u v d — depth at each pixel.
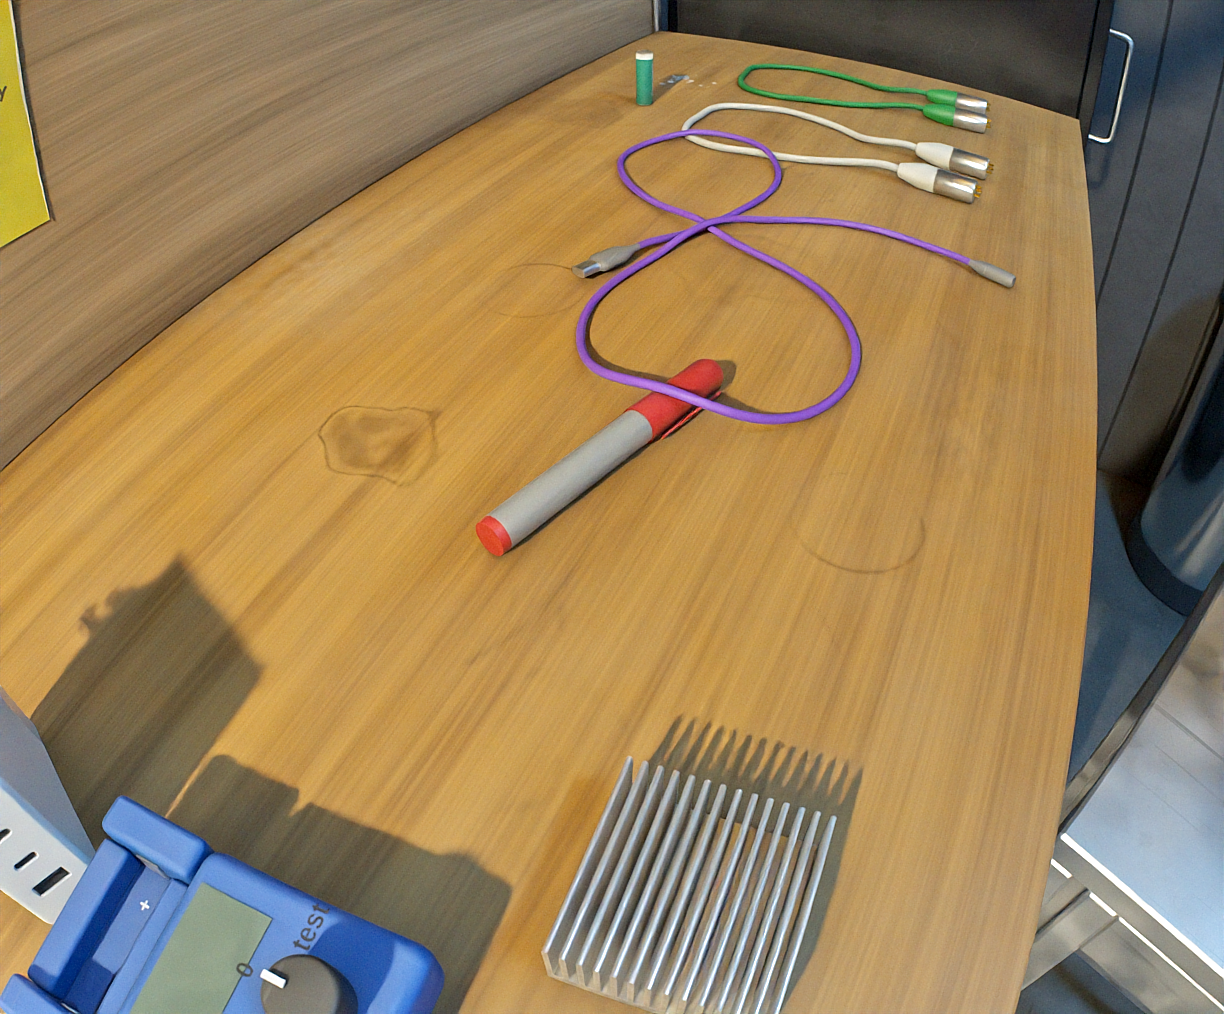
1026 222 0.537
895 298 0.452
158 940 0.194
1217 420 1.215
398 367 0.408
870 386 0.394
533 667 0.289
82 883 0.206
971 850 0.239
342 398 0.393
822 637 0.296
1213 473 1.252
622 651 0.293
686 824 0.245
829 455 0.360
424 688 0.283
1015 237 0.517
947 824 0.245
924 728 0.269
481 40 0.613
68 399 0.396
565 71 0.747
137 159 0.380
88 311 0.389
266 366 0.414
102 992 0.193
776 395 0.389
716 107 0.665
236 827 0.246
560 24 0.706
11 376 0.356
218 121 0.420
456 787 0.258
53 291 0.363
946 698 0.277
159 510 0.344
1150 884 0.247
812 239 0.498
